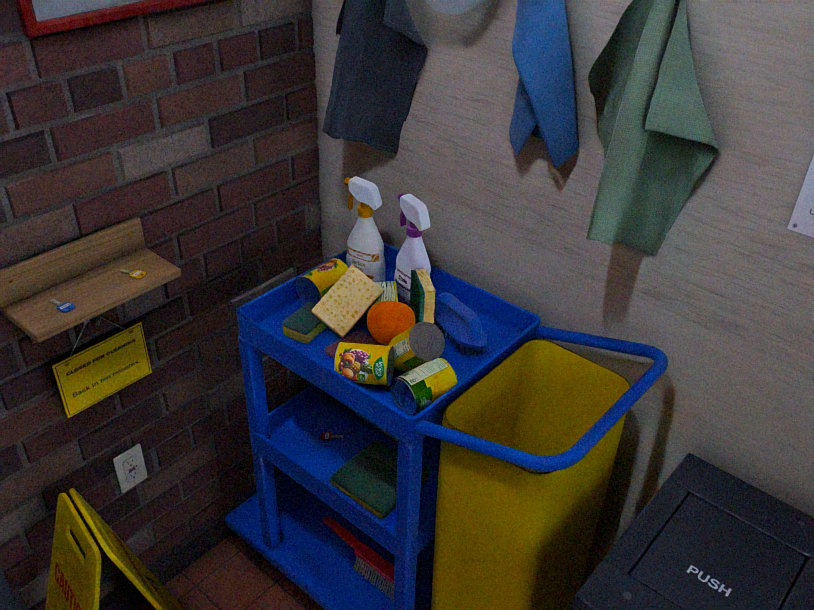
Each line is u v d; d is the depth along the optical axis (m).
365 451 1.783
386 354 1.454
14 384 1.532
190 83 1.569
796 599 1.267
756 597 1.270
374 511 1.660
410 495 1.468
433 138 1.654
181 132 1.590
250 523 2.089
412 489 1.462
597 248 1.497
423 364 1.461
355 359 1.456
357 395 1.432
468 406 1.467
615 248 1.470
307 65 1.777
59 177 1.429
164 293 1.734
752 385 1.404
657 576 1.296
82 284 1.503
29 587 1.772
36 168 1.398
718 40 1.191
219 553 2.201
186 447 1.980
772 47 1.146
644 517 1.392
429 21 1.531
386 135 1.710
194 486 2.068
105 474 1.807
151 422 1.862
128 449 1.826
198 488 2.093
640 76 1.181
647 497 1.689
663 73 1.174
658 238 1.397
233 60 1.617
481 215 1.657
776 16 1.126
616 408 1.286
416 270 1.609
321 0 1.699
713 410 1.481
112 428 1.767
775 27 1.133
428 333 1.473
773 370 1.364
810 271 1.248
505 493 1.338
